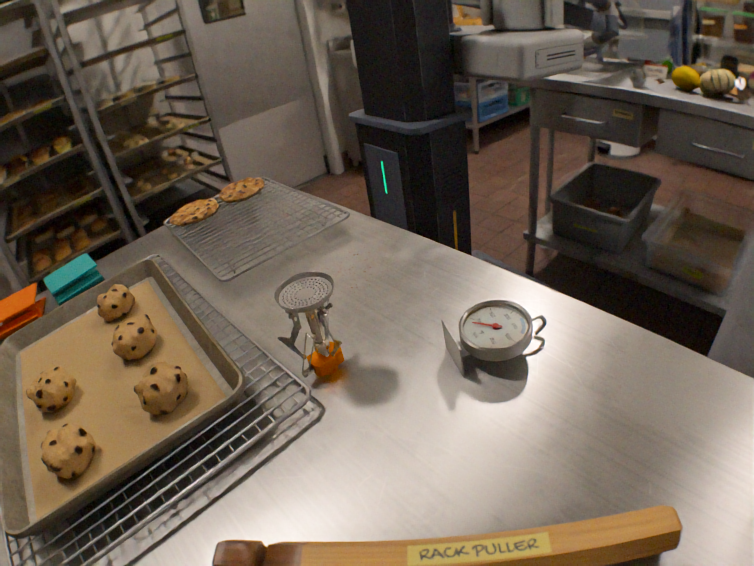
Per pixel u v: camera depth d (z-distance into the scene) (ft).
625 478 0.903
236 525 0.947
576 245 5.495
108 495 0.966
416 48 2.658
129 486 1.052
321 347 1.251
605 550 0.717
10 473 0.958
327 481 1.025
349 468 1.049
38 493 0.949
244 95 8.488
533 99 4.739
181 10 5.018
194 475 1.071
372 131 3.256
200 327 1.348
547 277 6.315
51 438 0.980
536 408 1.111
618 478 0.907
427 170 3.109
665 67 4.063
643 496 0.857
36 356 1.451
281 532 0.925
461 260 1.708
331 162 10.617
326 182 10.408
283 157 9.745
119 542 0.854
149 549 0.900
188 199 7.186
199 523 0.955
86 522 0.961
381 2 2.548
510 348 1.161
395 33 2.613
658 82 3.960
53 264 5.287
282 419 1.118
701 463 0.883
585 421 1.051
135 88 6.086
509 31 2.726
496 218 7.907
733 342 2.572
